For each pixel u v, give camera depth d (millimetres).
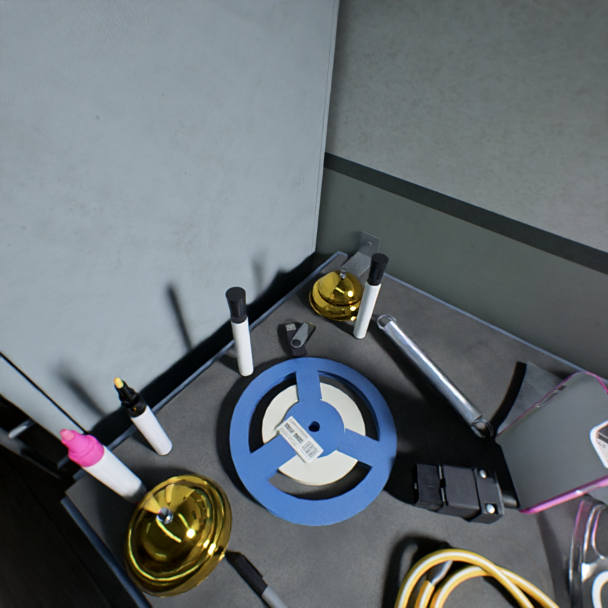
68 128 225
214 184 353
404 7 356
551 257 408
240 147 358
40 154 219
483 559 274
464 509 288
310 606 260
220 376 397
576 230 377
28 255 241
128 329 350
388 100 418
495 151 381
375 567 280
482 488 297
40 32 193
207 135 317
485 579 280
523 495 321
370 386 389
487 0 317
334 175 530
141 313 355
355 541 292
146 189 292
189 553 252
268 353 426
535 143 355
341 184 532
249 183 397
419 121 411
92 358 330
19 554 995
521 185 384
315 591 266
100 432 389
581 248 384
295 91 386
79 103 223
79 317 297
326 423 354
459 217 448
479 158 394
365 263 566
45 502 1088
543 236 400
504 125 362
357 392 394
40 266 251
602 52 293
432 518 308
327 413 362
